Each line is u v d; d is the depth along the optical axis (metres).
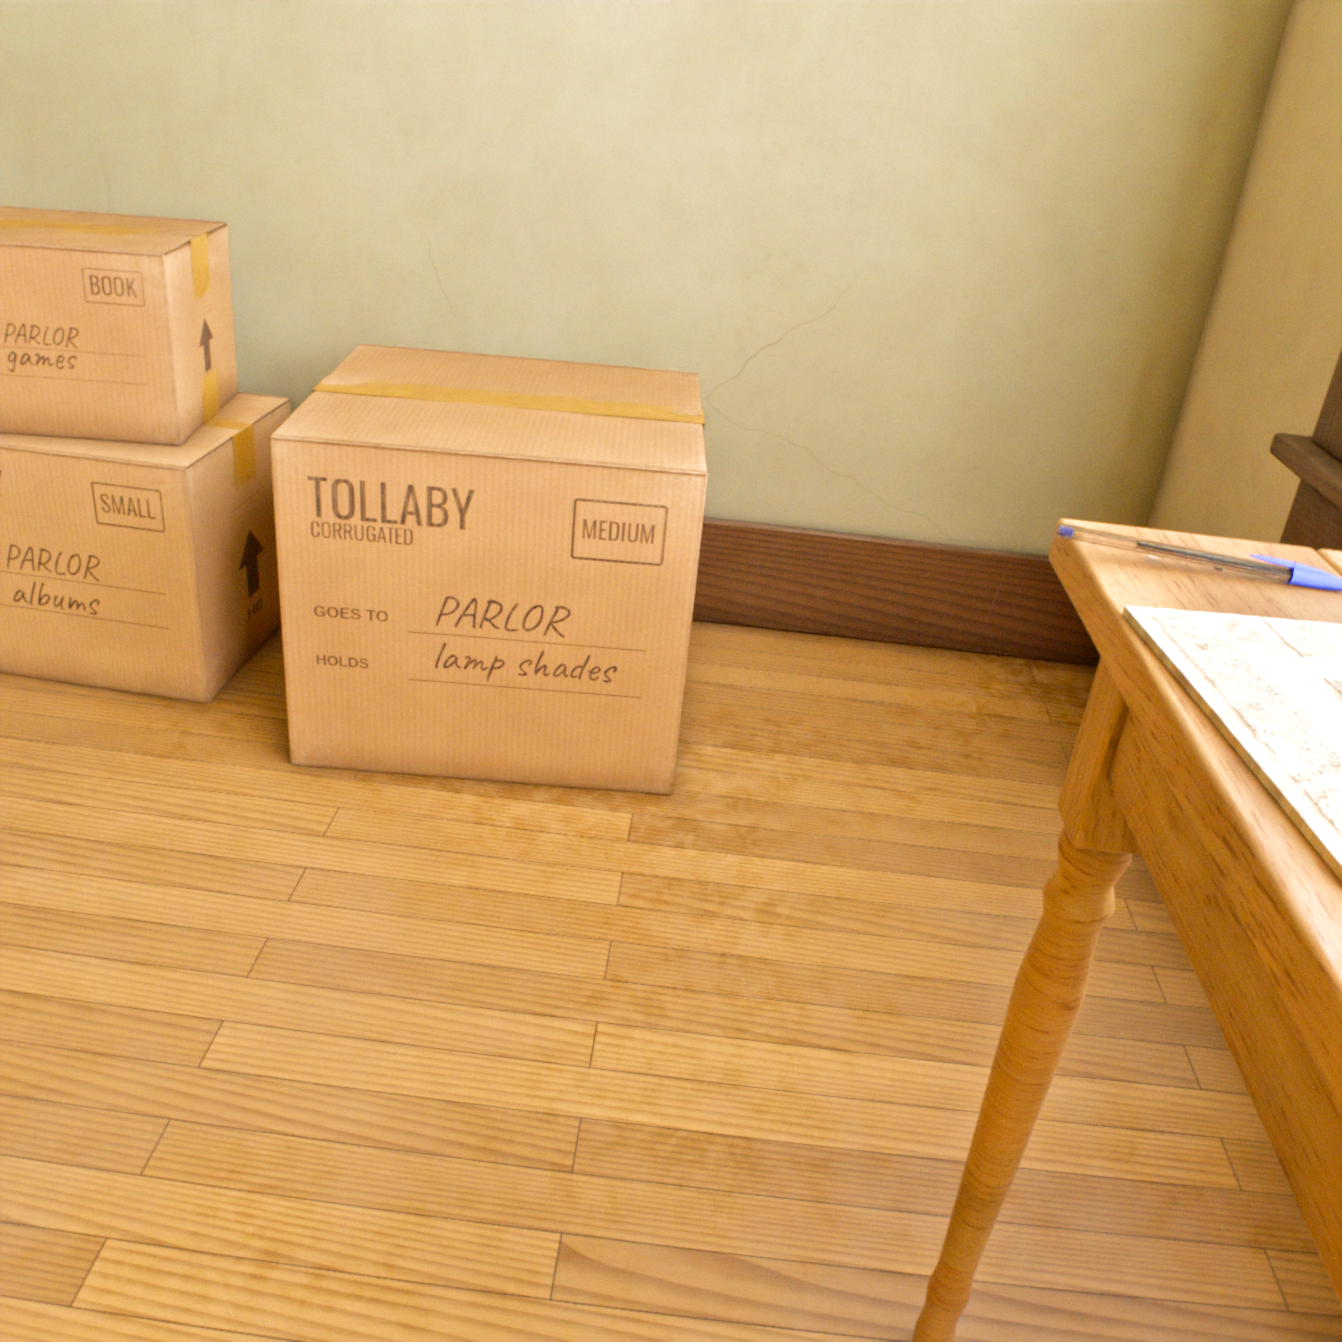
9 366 1.409
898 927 1.280
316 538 1.305
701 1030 1.122
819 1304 0.884
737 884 1.321
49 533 1.461
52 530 1.459
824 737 1.617
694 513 1.291
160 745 1.455
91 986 1.096
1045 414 1.721
